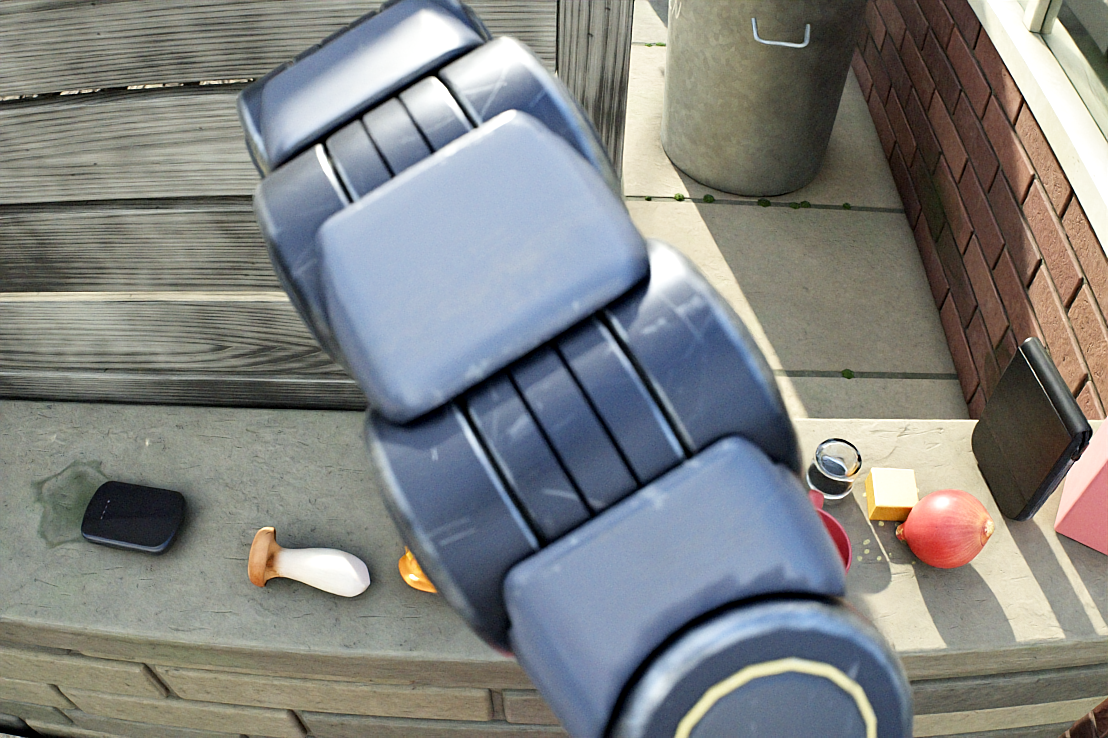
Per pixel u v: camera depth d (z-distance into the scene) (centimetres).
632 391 15.1
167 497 83.1
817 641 15.1
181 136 68.2
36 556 80.8
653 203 196.1
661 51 232.9
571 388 15.3
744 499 15.2
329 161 18.0
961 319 168.1
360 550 83.1
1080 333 123.2
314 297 16.9
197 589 79.9
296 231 16.9
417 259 16.2
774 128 183.7
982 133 155.8
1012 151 143.9
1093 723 112.3
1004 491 85.0
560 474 15.0
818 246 189.5
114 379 91.2
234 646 77.1
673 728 15.0
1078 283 124.0
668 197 197.5
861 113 219.5
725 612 15.3
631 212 194.2
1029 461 80.2
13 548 81.2
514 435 15.1
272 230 17.1
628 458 15.1
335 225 16.7
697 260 185.9
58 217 74.1
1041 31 140.4
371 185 17.0
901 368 170.0
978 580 81.8
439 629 78.6
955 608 80.0
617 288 15.6
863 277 184.4
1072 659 80.9
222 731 104.5
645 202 196.2
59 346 87.2
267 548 76.9
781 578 15.4
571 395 15.2
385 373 15.8
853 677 15.3
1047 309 133.3
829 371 169.4
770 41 162.5
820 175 203.7
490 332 15.6
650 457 15.1
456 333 15.7
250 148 22.1
